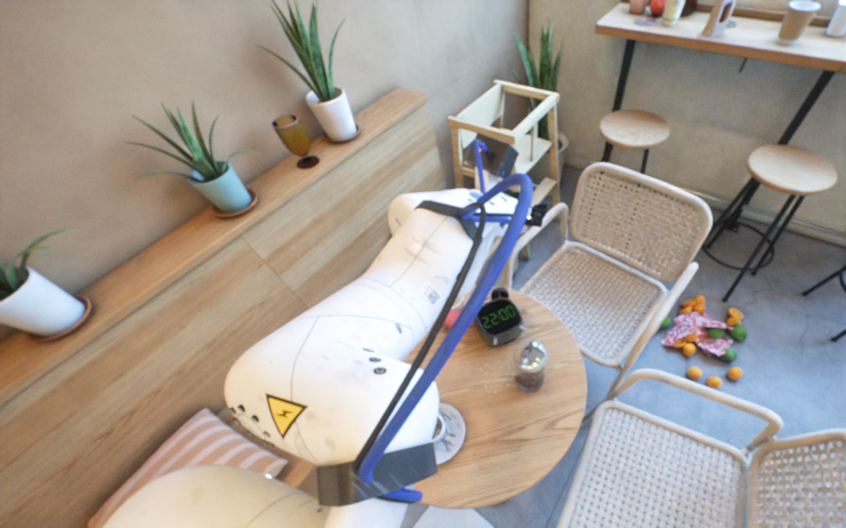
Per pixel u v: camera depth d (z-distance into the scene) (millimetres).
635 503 967
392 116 1274
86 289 862
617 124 1634
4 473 778
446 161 1878
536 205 620
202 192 923
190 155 872
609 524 936
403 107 1308
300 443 208
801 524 762
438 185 1672
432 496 712
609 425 1075
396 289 304
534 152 1720
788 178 1362
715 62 1706
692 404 1546
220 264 983
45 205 764
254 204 1008
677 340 1657
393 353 286
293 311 1260
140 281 869
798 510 781
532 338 909
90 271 868
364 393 205
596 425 1067
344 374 213
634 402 1562
